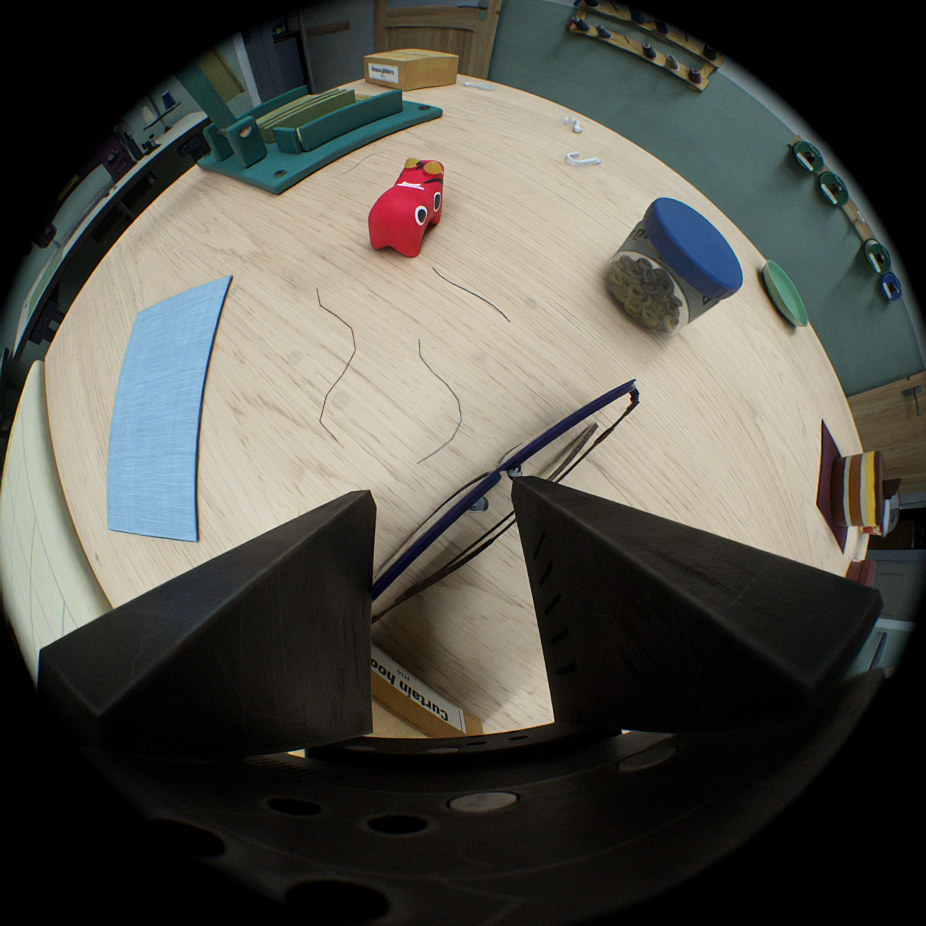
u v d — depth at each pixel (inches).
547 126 7.92
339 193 6.44
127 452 4.95
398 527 5.57
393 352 5.96
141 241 5.75
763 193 21.07
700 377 6.65
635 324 6.60
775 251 28.35
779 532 6.45
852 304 18.46
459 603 5.50
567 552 2.13
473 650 5.40
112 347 5.25
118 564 4.63
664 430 6.31
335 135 6.16
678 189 8.20
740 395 6.78
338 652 2.08
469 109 7.72
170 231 5.90
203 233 5.97
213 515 5.22
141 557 4.80
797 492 6.74
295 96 6.09
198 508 5.19
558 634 2.30
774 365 7.26
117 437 4.94
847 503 5.87
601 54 15.43
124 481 4.85
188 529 4.99
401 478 5.68
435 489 5.71
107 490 4.72
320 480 5.54
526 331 6.27
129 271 5.57
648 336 6.60
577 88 26.28
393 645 5.28
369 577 3.35
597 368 6.32
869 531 6.55
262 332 5.77
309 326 5.88
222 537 5.19
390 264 6.22
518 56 23.20
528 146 7.44
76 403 4.85
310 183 6.45
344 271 6.11
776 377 7.19
